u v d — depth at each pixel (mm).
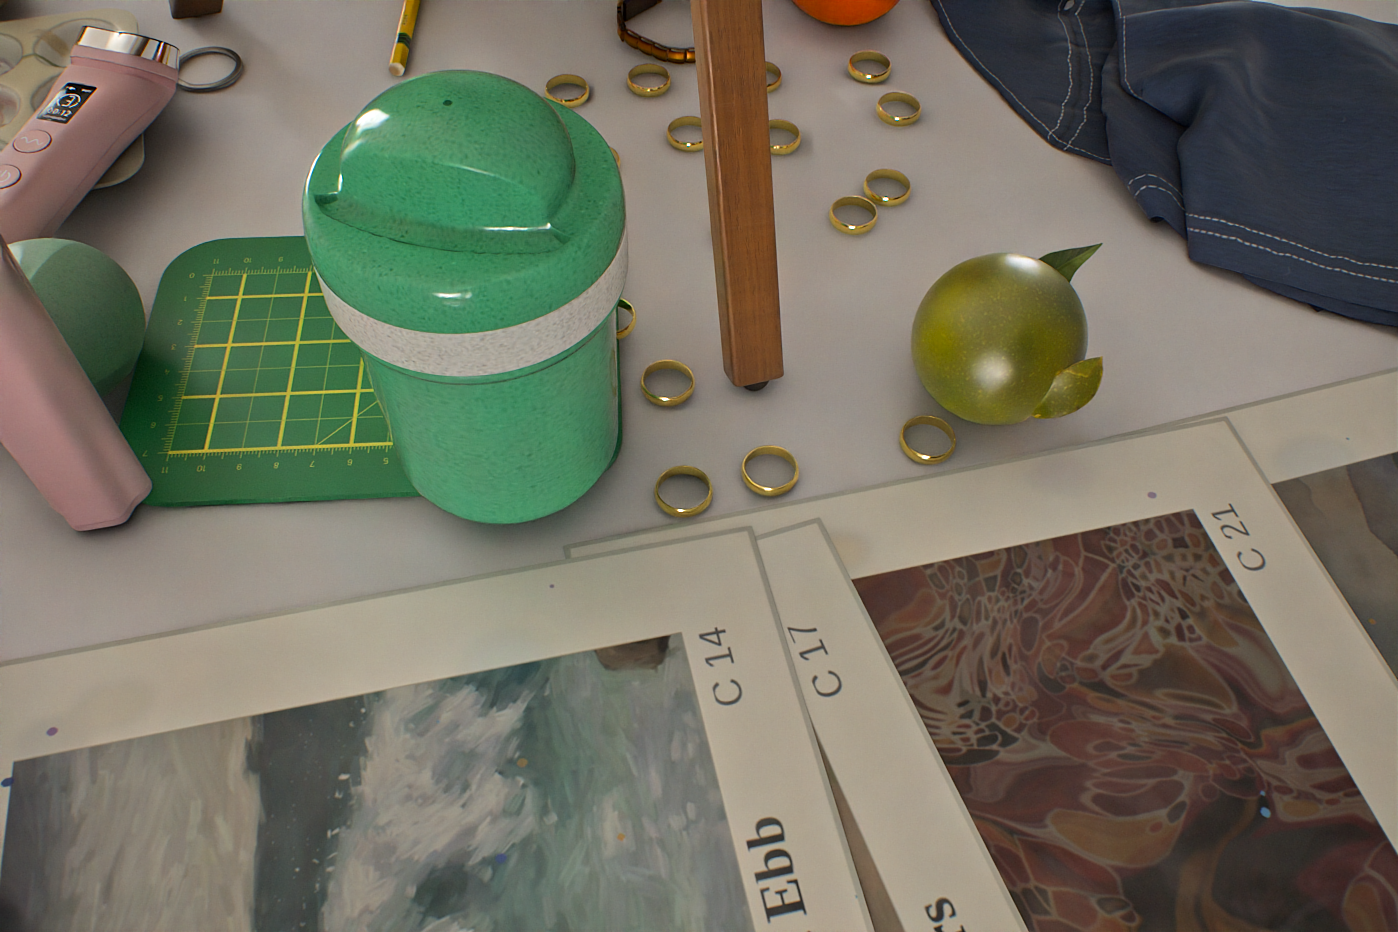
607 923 328
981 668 377
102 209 496
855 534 406
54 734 358
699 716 365
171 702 365
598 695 368
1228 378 452
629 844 341
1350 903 335
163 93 498
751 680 372
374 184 305
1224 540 407
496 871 336
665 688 370
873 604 390
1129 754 360
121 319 410
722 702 367
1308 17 516
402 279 295
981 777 355
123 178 488
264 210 498
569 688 369
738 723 363
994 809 350
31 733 358
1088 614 389
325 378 439
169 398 432
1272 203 484
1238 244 479
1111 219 503
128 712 363
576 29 577
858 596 391
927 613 388
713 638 380
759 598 389
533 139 300
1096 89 553
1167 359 457
